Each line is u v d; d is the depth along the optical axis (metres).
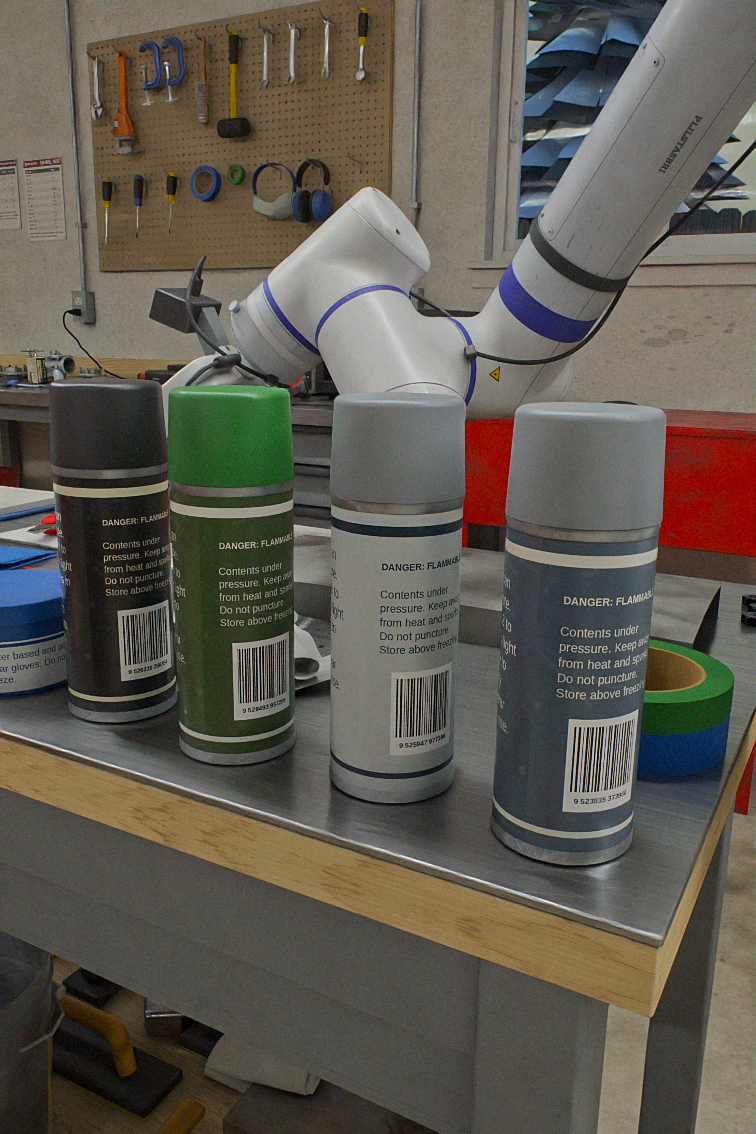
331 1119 1.032
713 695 0.492
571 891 0.388
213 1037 1.168
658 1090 0.924
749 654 0.683
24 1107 0.913
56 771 0.518
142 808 0.489
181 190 3.247
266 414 0.459
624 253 0.788
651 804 0.461
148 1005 1.199
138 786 0.487
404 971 0.450
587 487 0.366
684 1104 0.913
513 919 0.390
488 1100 0.432
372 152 2.870
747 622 0.749
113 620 0.532
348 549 0.436
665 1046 0.910
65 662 0.605
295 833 0.441
